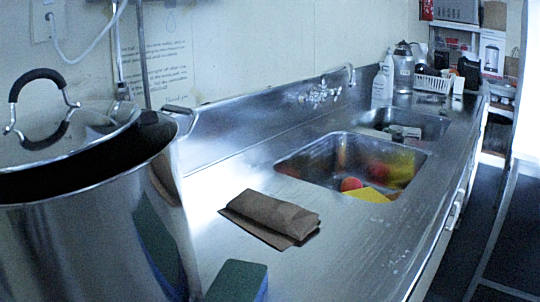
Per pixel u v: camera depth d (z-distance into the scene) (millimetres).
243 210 636
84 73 559
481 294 1379
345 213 642
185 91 764
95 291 278
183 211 396
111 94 618
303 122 1180
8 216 221
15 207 218
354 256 519
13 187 234
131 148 339
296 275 485
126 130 321
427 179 759
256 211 620
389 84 1542
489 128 2391
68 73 531
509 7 2244
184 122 774
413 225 587
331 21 1205
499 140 2373
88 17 530
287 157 927
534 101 901
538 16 788
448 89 1656
